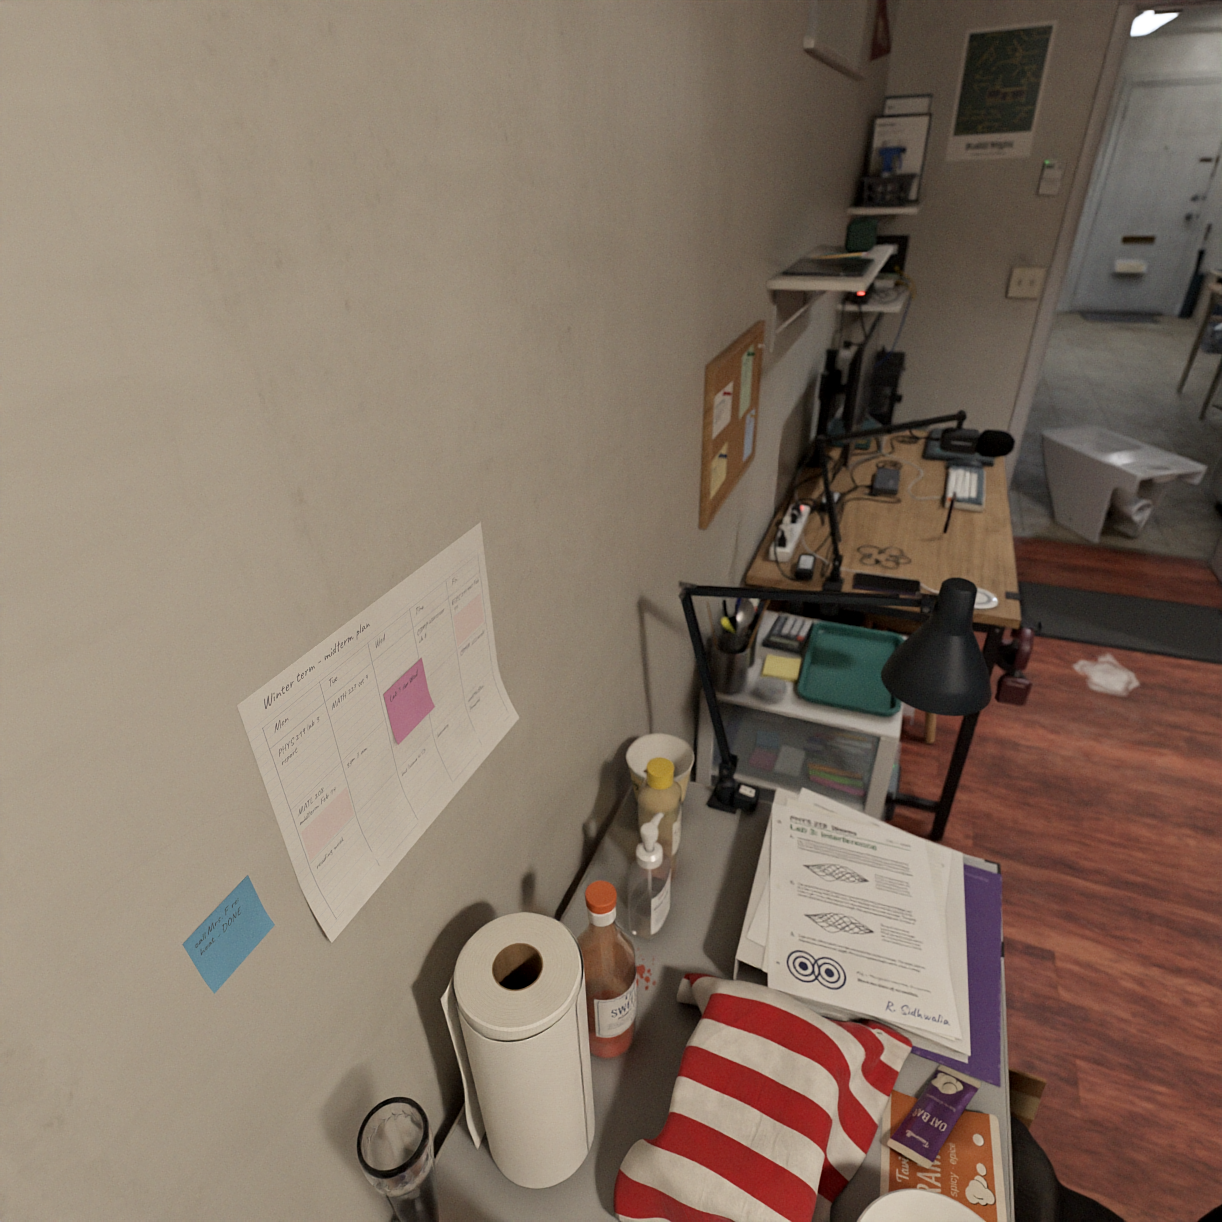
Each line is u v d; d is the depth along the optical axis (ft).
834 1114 2.344
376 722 1.866
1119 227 25.182
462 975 2.075
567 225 2.333
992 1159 2.399
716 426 4.370
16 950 1.129
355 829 1.861
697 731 5.663
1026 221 9.760
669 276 3.284
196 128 1.161
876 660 5.481
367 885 1.892
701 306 3.808
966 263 10.242
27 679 1.074
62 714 1.130
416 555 1.901
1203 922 5.972
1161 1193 4.455
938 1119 2.479
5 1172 1.175
